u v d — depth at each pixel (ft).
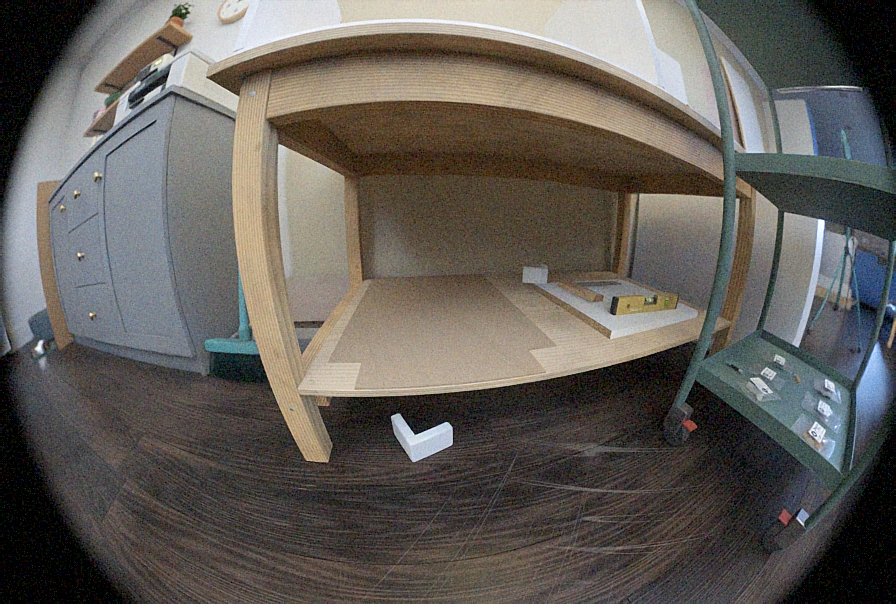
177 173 1.201
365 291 2.358
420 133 1.773
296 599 0.342
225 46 1.591
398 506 0.921
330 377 1.072
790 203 0.653
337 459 1.154
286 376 0.937
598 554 0.583
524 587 0.509
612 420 1.402
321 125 1.291
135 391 1.020
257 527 0.609
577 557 0.598
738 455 0.739
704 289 2.135
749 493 0.458
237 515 0.620
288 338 0.951
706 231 2.045
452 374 1.132
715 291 0.885
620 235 3.029
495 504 0.941
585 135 1.549
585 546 0.642
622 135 0.884
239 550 0.447
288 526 0.681
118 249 1.037
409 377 1.102
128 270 1.128
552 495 0.954
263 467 0.966
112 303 1.101
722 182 1.081
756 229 1.370
